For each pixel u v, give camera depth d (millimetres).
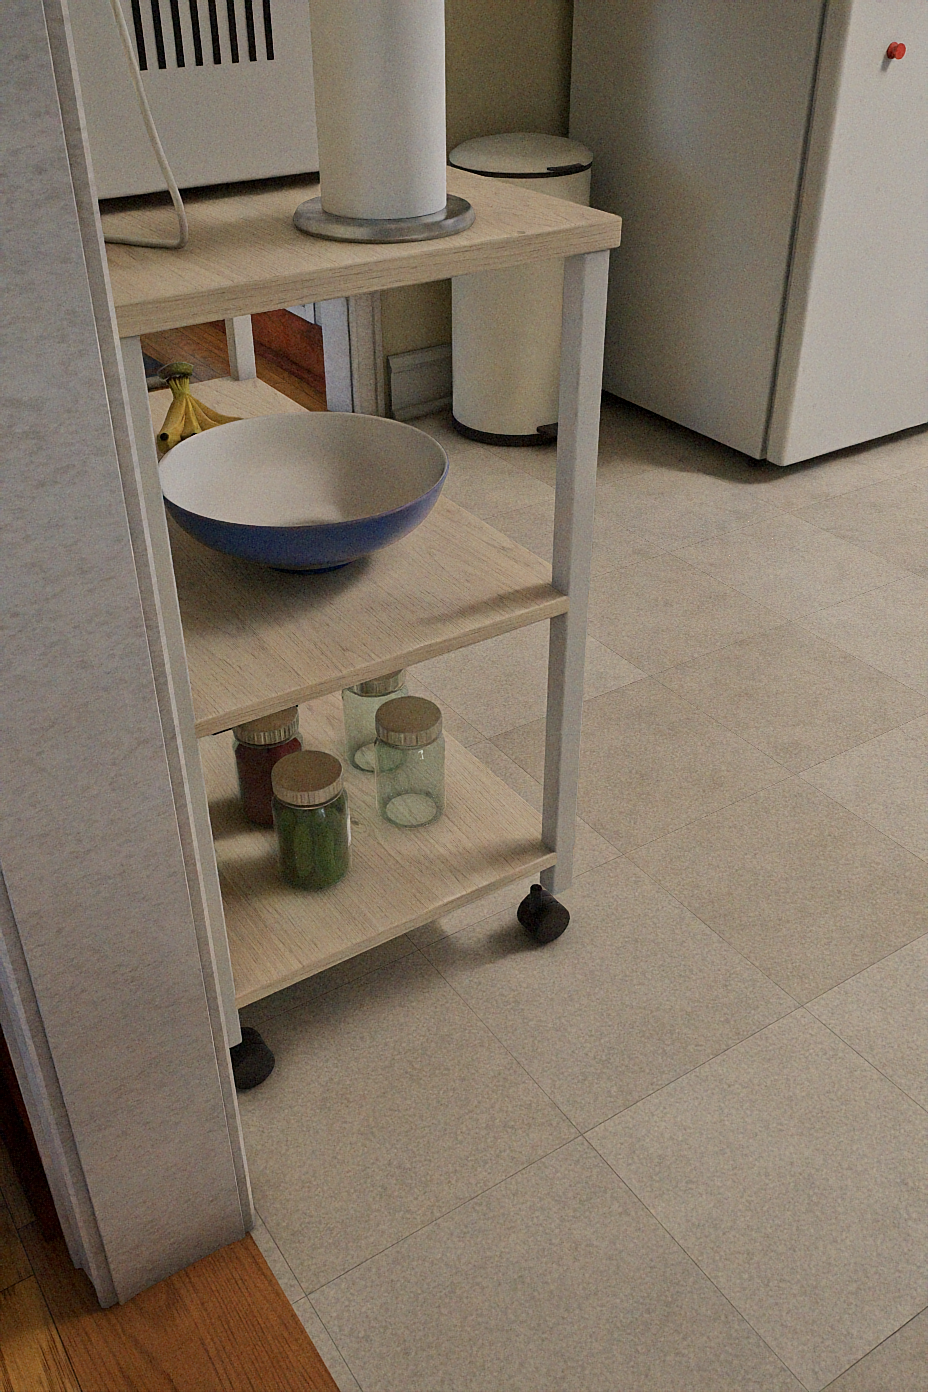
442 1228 1152
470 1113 1259
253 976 1226
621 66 2540
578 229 1004
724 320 2516
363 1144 1229
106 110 1000
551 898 1454
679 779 1719
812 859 1578
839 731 1812
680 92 2429
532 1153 1219
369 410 2820
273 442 1350
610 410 2900
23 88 614
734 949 1447
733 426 2587
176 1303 1088
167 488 1232
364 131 930
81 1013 911
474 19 2543
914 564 2246
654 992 1393
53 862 836
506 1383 1033
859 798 1681
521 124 2713
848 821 1640
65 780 811
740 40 2270
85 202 659
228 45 1028
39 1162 1164
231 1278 1107
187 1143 1041
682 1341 1062
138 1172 1024
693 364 2630
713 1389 1028
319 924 1286
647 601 2139
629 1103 1267
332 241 959
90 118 996
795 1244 1136
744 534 2353
